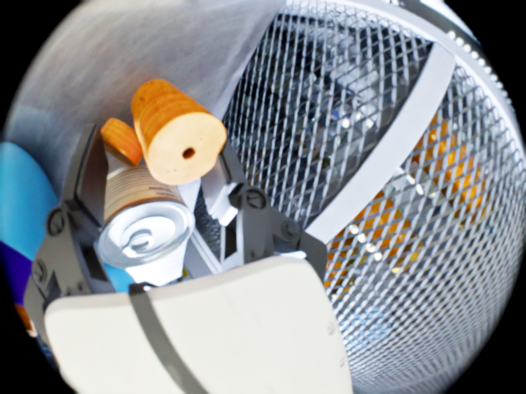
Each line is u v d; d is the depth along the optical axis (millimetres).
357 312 143
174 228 127
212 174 74
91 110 50
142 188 91
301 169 162
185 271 894
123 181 87
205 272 895
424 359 65
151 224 104
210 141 60
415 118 79
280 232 71
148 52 52
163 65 65
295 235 74
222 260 72
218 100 112
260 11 64
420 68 68
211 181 76
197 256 939
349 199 131
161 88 58
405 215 104
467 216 60
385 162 105
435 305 79
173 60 67
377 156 108
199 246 342
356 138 121
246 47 87
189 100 54
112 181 85
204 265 916
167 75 72
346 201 133
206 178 82
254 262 51
